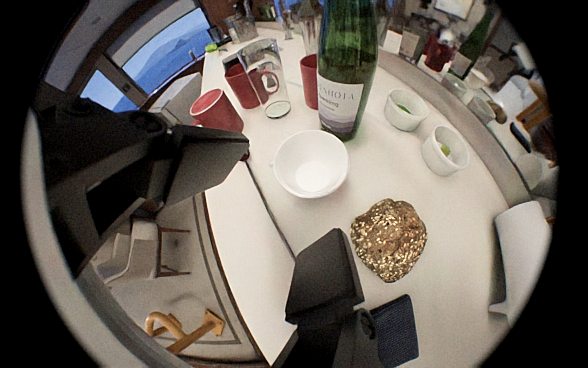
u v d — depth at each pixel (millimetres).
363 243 146
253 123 300
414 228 127
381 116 243
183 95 791
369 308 126
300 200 210
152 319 513
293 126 272
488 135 118
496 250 78
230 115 248
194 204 1330
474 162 155
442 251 126
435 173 175
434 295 103
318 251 60
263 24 829
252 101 304
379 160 209
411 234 120
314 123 265
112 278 346
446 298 92
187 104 852
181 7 943
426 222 152
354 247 154
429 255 132
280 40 561
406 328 88
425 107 186
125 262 626
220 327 746
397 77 286
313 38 300
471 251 104
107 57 744
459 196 147
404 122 201
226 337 718
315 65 243
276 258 181
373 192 191
